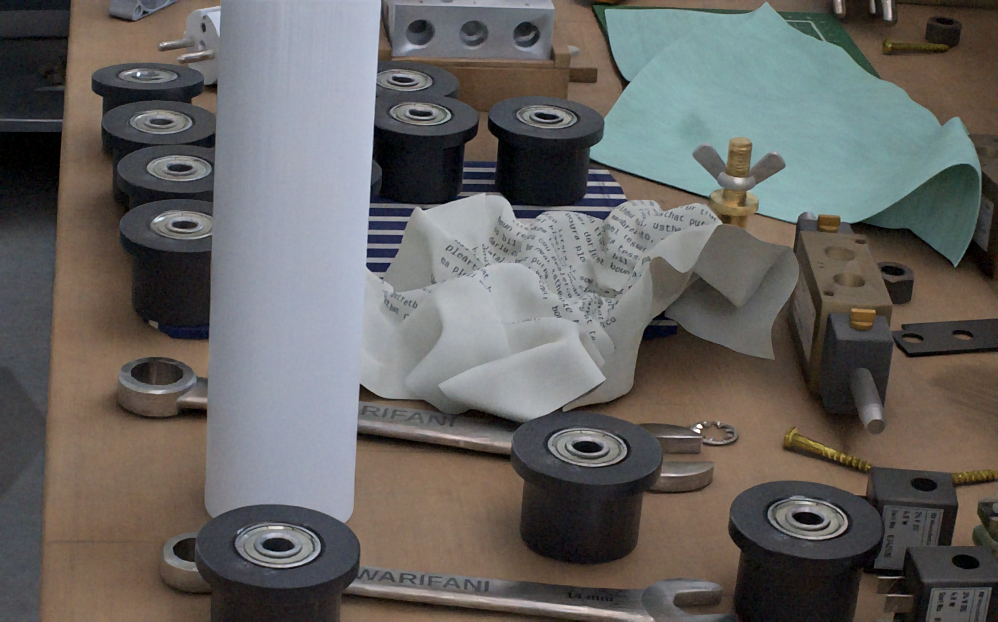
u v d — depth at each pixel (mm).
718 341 1001
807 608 805
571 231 1027
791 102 1221
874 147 1188
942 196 1102
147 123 1064
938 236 1099
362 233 814
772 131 1178
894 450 932
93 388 931
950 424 953
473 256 991
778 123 1188
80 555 826
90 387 932
